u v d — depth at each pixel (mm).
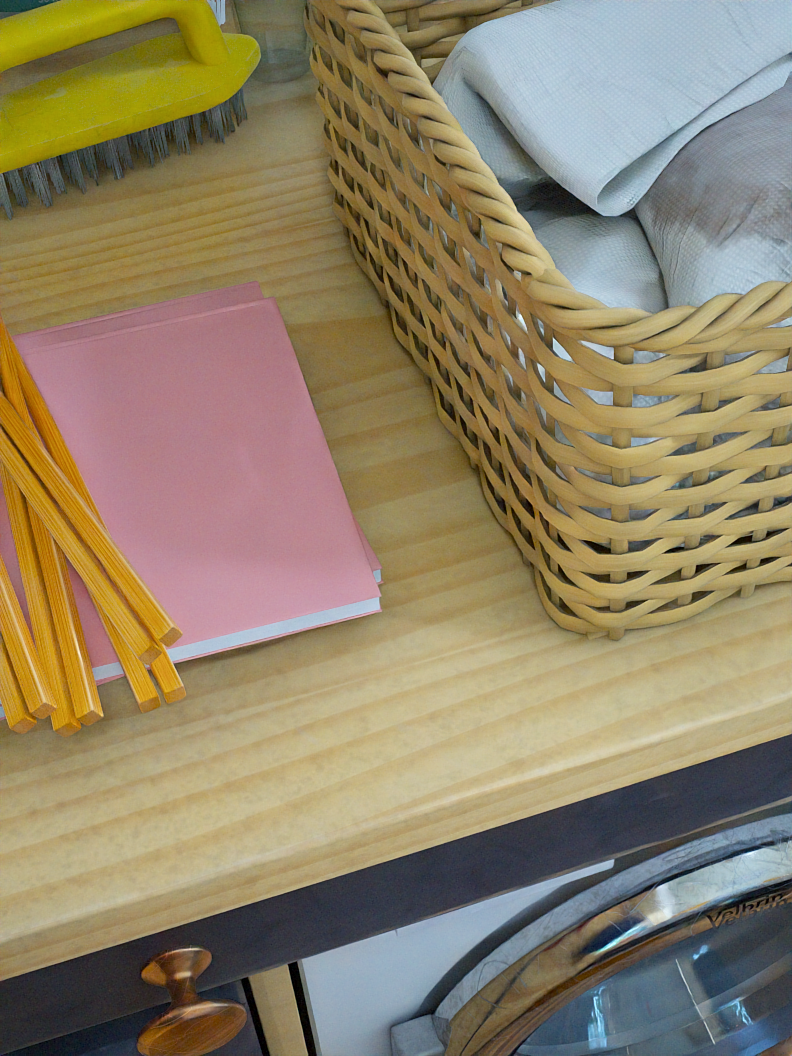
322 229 694
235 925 535
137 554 531
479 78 552
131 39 809
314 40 603
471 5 643
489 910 827
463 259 487
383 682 525
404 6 633
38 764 507
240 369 593
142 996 554
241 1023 528
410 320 594
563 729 510
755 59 565
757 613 540
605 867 761
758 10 575
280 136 744
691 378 418
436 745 507
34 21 667
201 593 519
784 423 453
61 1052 593
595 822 567
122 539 536
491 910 828
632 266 561
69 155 712
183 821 491
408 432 605
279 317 613
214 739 511
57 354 602
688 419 434
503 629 538
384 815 490
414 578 555
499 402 511
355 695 522
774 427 454
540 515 507
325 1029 879
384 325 649
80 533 506
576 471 460
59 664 491
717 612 540
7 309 664
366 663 531
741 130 542
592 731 509
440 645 535
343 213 669
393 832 495
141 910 480
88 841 487
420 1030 893
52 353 603
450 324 533
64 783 502
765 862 823
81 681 482
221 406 579
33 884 477
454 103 570
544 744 506
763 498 490
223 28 814
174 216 704
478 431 554
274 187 717
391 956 831
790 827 836
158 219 703
